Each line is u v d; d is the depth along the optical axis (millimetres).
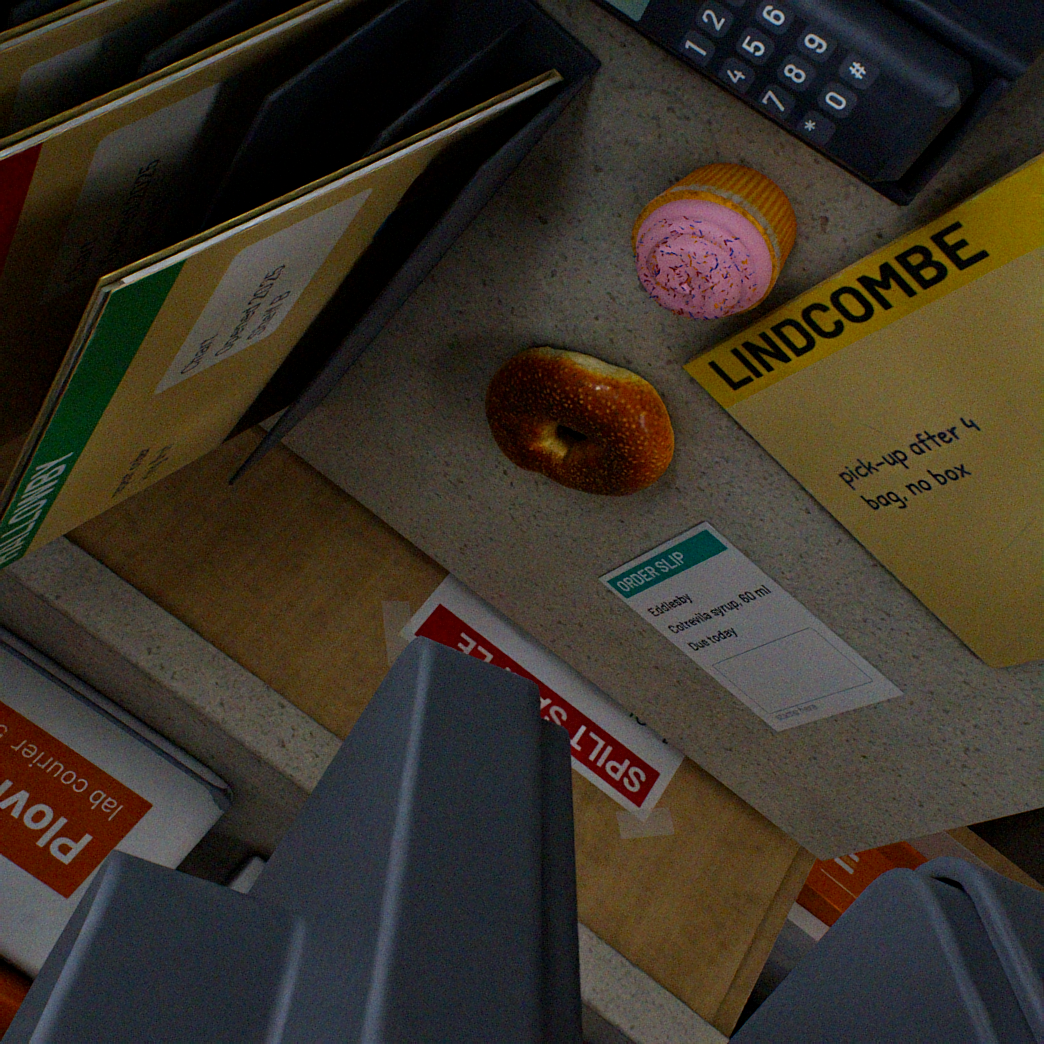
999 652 674
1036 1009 52
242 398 690
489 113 533
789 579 720
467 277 675
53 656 834
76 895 779
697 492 706
